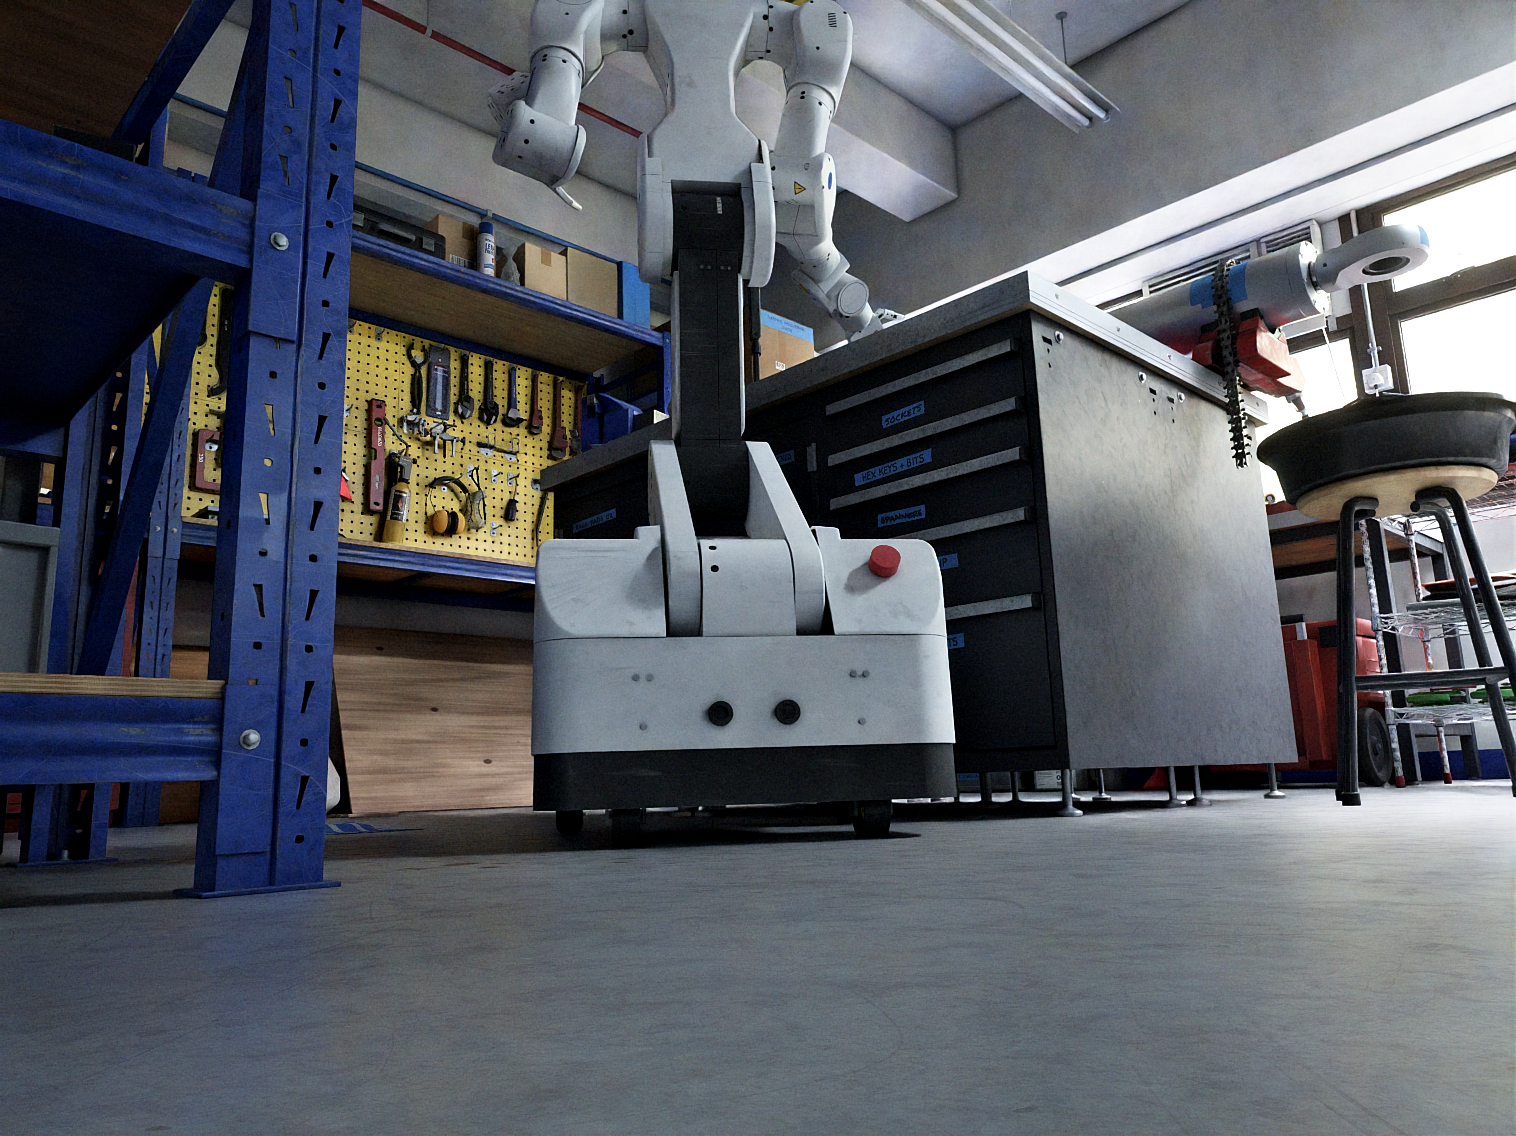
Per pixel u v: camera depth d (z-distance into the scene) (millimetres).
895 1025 314
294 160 929
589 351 4798
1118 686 1825
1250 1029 296
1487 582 1793
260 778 824
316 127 948
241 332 886
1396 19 3680
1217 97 4118
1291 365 2445
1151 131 4305
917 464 1967
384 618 4237
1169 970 386
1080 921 518
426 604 4371
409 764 3968
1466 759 3588
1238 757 2113
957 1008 334
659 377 4666
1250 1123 218
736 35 1883
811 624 1335
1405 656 3850
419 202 4569
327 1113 245
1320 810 1652
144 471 1203
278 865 826
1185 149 4190
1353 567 1895
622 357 4877
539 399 4802
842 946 465
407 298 4226
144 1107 254
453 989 393
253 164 923
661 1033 313
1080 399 1899
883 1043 293
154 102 1386
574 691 1241
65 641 1314
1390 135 3790
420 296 4213
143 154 1519
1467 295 3936
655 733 1243
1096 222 4440
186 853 1442
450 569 3786
